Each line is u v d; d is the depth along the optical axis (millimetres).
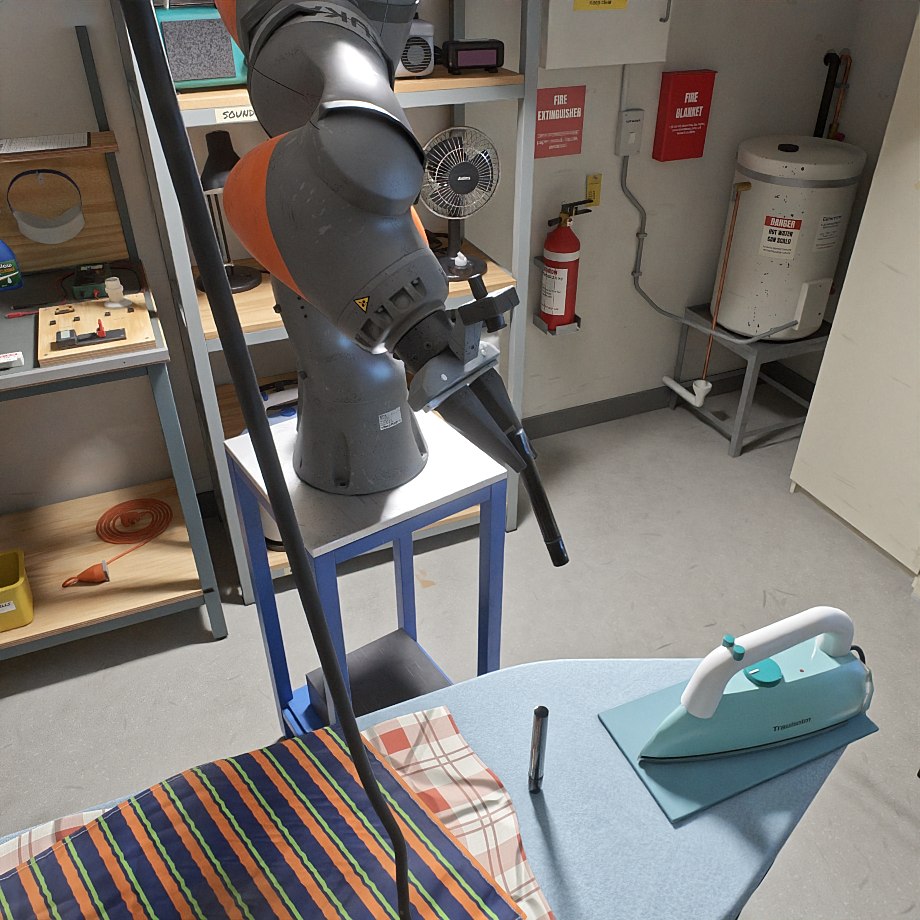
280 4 748
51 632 1987
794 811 846
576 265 2601
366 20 767
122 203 2043
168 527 2318
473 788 866
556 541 698
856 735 916
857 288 2313
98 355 1670
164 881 781
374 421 1305
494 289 2113
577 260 2595
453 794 860
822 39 2665
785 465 2925
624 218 2724
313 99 708
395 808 847
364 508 1311
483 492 1393
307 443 1349
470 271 2114
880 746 1933
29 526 2322
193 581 2130
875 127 2712
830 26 2651
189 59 1607
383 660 1836
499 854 805
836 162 2447
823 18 2625
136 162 2044
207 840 816
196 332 1852
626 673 1000
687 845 814
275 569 2309
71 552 2227
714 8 2454
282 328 1933
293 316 1214
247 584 2295
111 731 1971
